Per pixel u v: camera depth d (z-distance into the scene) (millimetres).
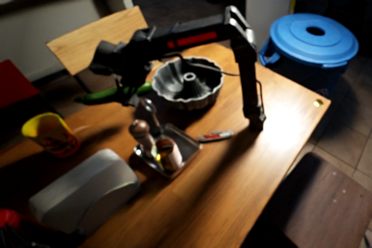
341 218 946
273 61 1364
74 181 489
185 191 662
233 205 654
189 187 672
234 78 1025
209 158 744
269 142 818
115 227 580
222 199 661
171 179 681
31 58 1494
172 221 606
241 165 742
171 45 537
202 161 733
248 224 625
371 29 3177
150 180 670
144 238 572
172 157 634
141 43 517
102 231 571
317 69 1308
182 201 643
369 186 1543
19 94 911
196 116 853
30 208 454
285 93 1003
